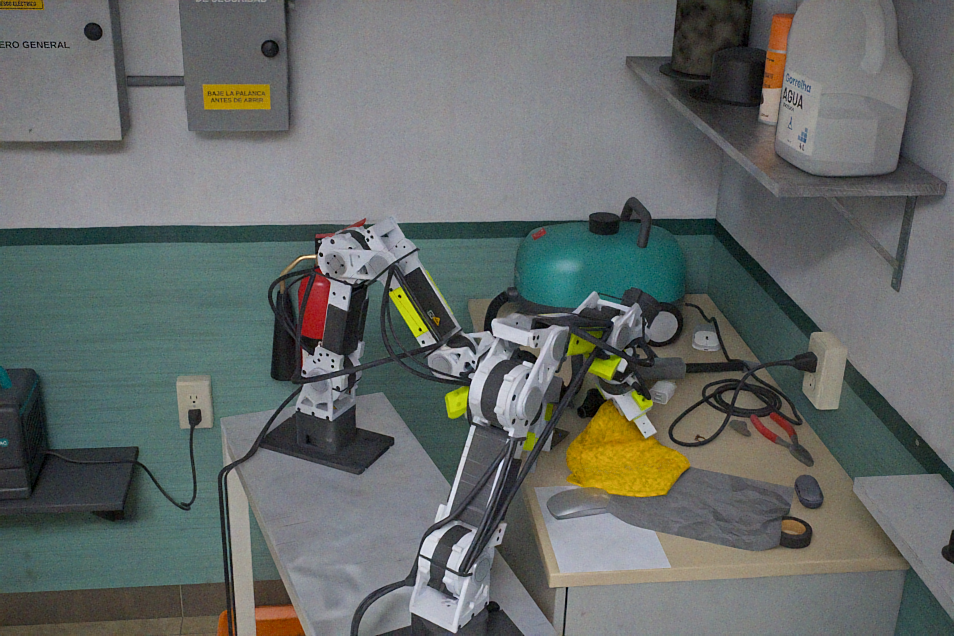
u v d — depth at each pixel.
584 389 2.278
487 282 2.680
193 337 2.650
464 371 1.841
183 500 2.819
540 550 1.805
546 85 2.509
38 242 2.520
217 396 2.717
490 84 2.494
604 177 2.609
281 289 2.541
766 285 2.378
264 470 2.007
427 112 2.502
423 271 1.890
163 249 2.558
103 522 2.819
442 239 2.623
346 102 2.474
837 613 1.829
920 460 1.767
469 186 2.580
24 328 2.596
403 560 1.780
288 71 2.417
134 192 2.499
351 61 2.440
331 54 2.430
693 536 1.827
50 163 2.454
